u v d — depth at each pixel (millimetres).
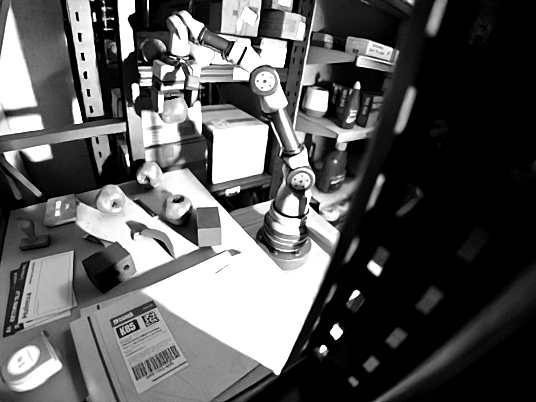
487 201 110
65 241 485
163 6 1087
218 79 876
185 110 570
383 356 189
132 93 594
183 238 557
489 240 112
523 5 78
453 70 106
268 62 956
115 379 288
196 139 1012
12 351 273
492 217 109
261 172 1333
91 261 399
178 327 370
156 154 921
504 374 116
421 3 78
